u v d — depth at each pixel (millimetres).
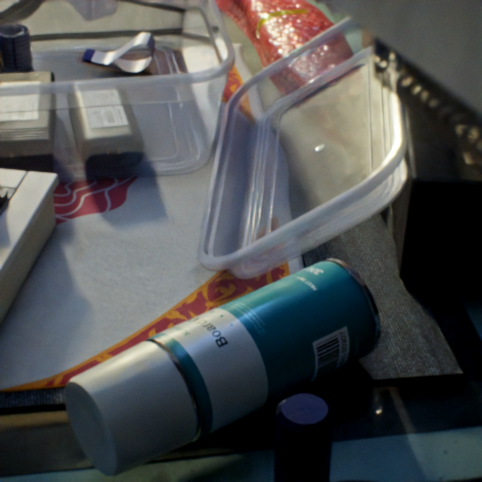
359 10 240
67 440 717
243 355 677
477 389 758
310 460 537
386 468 698
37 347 769
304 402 540
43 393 733
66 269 845
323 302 709
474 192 789
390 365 756
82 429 672
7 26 1124
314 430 528
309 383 719
